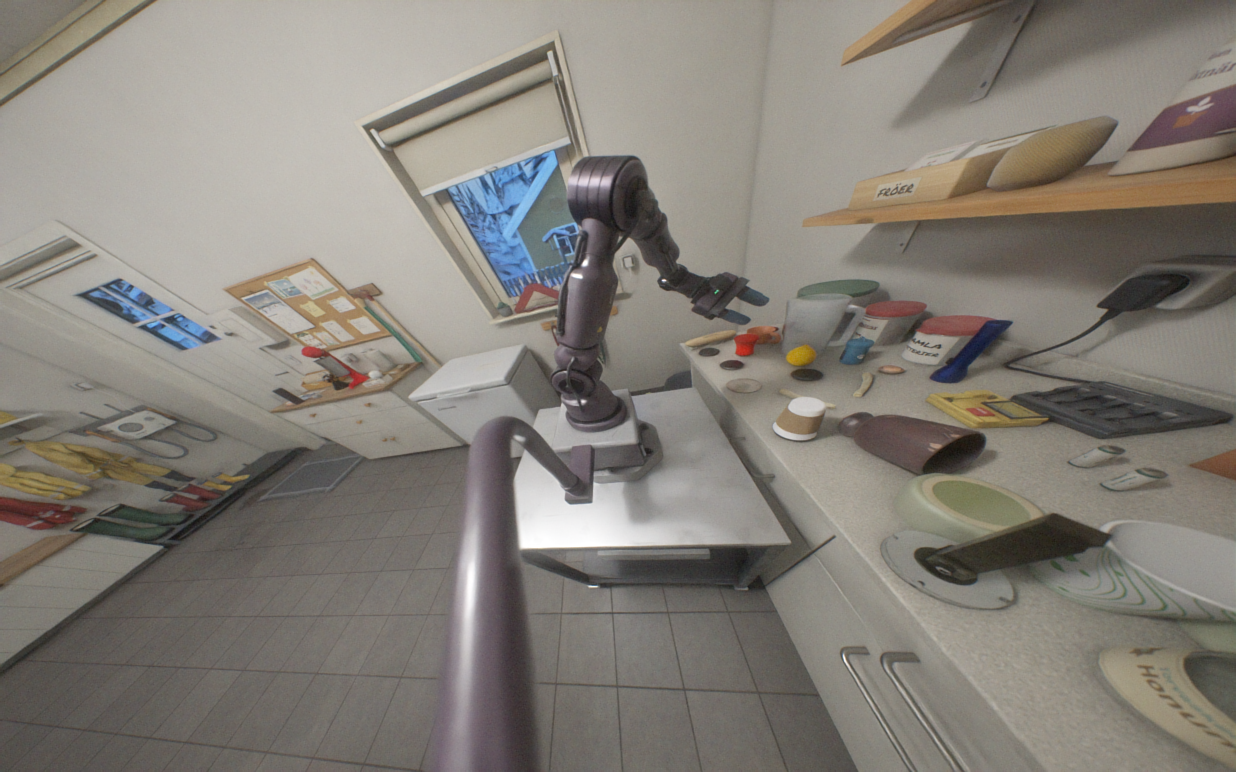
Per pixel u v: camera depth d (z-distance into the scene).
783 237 1.007
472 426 1.483
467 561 0.096
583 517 0.516
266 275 1.353
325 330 1.609
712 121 0.951
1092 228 0.387
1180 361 0.354
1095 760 0.183
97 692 1.136
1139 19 0.318
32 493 1.612
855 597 0.376
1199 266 0.306
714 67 0.859
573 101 0.908
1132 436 0.345
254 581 1.441
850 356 0.591
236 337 1.581
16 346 1.716
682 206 1.143
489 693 0.066
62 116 0.943
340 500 1.869
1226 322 0.320
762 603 0.858
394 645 1.013
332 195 1.115
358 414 1.694
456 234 1.323
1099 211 0.378
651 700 0.741
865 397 0.513
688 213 1.162
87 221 1.187
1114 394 0.374
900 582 0.281
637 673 0.792
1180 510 0.276
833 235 0.799
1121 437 0.347
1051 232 0.423
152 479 2.016
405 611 1.111
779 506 0.542
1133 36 0.324
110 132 0.973
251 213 1.163
